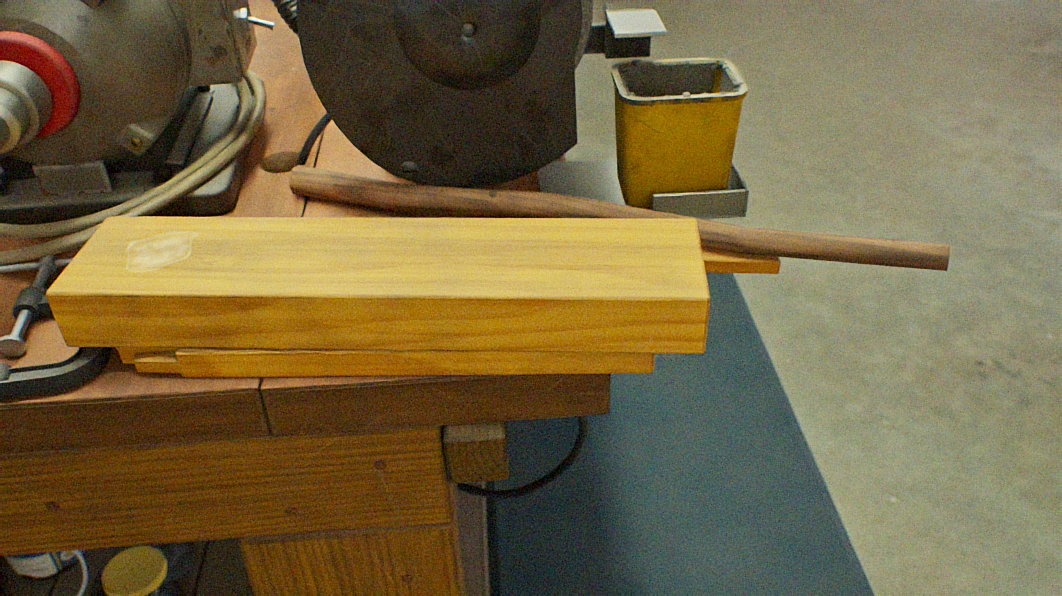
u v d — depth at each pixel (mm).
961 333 1995
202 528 596
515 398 548
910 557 1527
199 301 510
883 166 2603
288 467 570
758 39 3406
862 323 2032
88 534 591
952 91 2994
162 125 663
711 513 1601
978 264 2203
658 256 526
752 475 1669
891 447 1729
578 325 507
